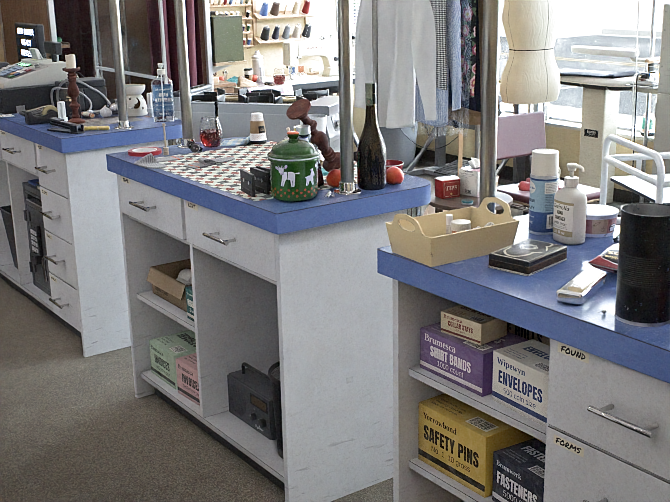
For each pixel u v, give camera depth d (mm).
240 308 3279
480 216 2294
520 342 2186
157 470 3157
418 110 5121
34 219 4534
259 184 2814
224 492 3017
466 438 2221
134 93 4291
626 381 1743
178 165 3226
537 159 2280
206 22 5906
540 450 2164
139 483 3080
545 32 5221
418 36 4676
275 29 7090
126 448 3307
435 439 2316
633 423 1747
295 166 2657
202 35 5976
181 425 3464
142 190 3310
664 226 1681
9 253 5042
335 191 2793
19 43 5194
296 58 6931
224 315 3248
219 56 5991
